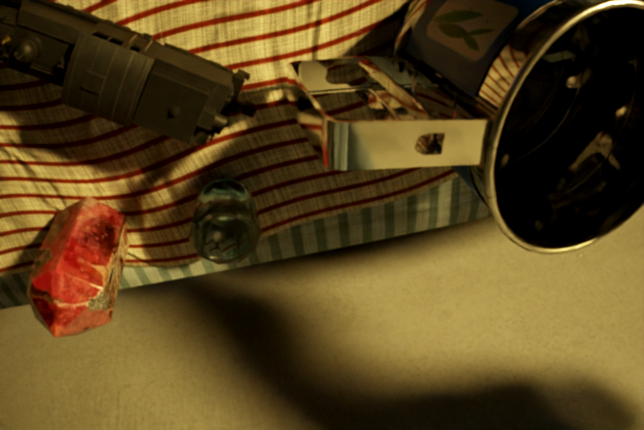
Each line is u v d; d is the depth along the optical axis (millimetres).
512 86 122
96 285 190
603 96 190
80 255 195
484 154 137
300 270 491
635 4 111
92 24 164
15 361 417
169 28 190
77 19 161
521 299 411
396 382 360
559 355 351
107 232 218
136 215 242
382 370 372
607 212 174
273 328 427
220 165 233
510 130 236
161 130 172
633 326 357
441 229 517
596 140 194
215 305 462
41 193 224
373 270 476
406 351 384
